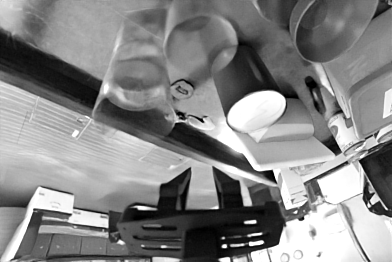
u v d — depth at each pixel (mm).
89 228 3474
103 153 2071
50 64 257
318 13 257
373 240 2401
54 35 225
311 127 384
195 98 381
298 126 375
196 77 340
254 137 389
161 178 2805
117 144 1981
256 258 4559
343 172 2285
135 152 2154
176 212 176
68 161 2090
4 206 2973
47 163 2053
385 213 1208
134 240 169
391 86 261
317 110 467
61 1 195
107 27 237
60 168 2190
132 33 254
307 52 280
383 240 2340
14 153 1787
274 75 362
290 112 382
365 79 249
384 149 680
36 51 235
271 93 235
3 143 1629
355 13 233
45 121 1513
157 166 2492
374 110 314
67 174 2338
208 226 159
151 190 3134
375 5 206
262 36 290
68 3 199
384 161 667
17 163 1948
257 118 272
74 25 222
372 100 285
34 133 1602
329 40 278
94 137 1824
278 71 355
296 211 2978
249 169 638
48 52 241
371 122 353
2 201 2777
